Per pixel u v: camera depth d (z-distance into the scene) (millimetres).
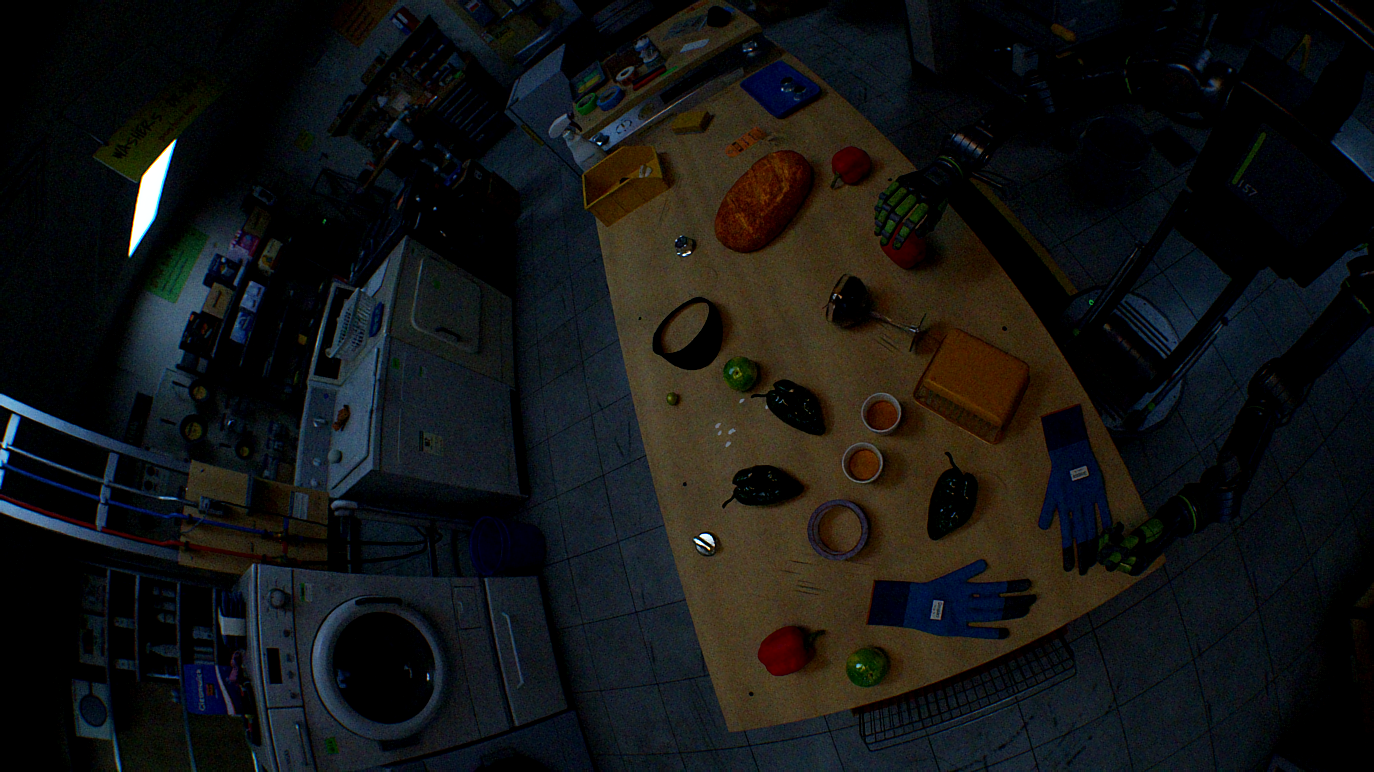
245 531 918
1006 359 557
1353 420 512
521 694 1402
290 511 1156
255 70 2146
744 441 788
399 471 1455
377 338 1691
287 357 3210
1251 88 212
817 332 797
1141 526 355
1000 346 638
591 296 2415
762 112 1084
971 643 507
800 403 717
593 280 2457
